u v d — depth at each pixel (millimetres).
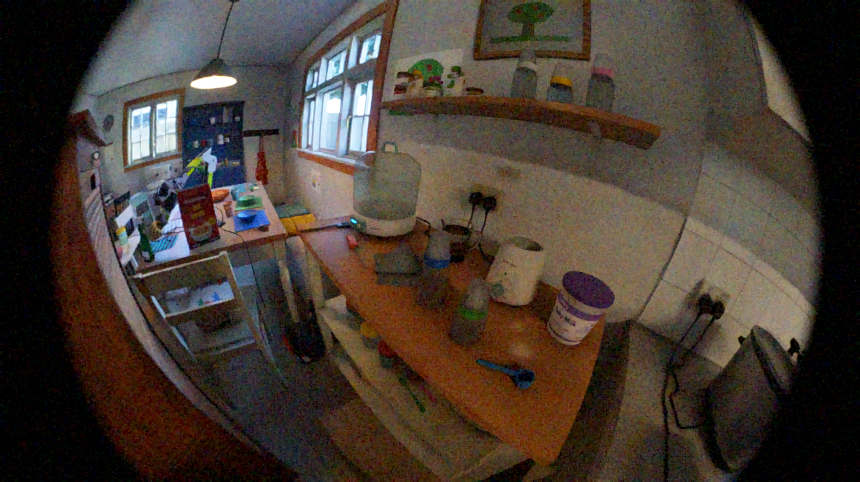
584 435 334
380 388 639
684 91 253
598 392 454
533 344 415
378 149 1136
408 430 750
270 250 1018
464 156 785
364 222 739
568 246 598
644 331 426
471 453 458
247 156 2606
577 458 272
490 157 715
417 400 611
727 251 248
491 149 706
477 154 747
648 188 406
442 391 321
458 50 674
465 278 623
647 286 441
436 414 578
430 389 664
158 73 843
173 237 715
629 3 237
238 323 752
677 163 332
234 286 575
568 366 358
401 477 621
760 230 152
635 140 350
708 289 285
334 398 944
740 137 127
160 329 763
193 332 591
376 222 738
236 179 2351
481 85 663
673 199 360
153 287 330
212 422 224
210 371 766
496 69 609
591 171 505
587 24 353
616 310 514
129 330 100
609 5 284
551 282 655
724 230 252
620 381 317
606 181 485
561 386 316
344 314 928
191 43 764
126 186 1071
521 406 284
